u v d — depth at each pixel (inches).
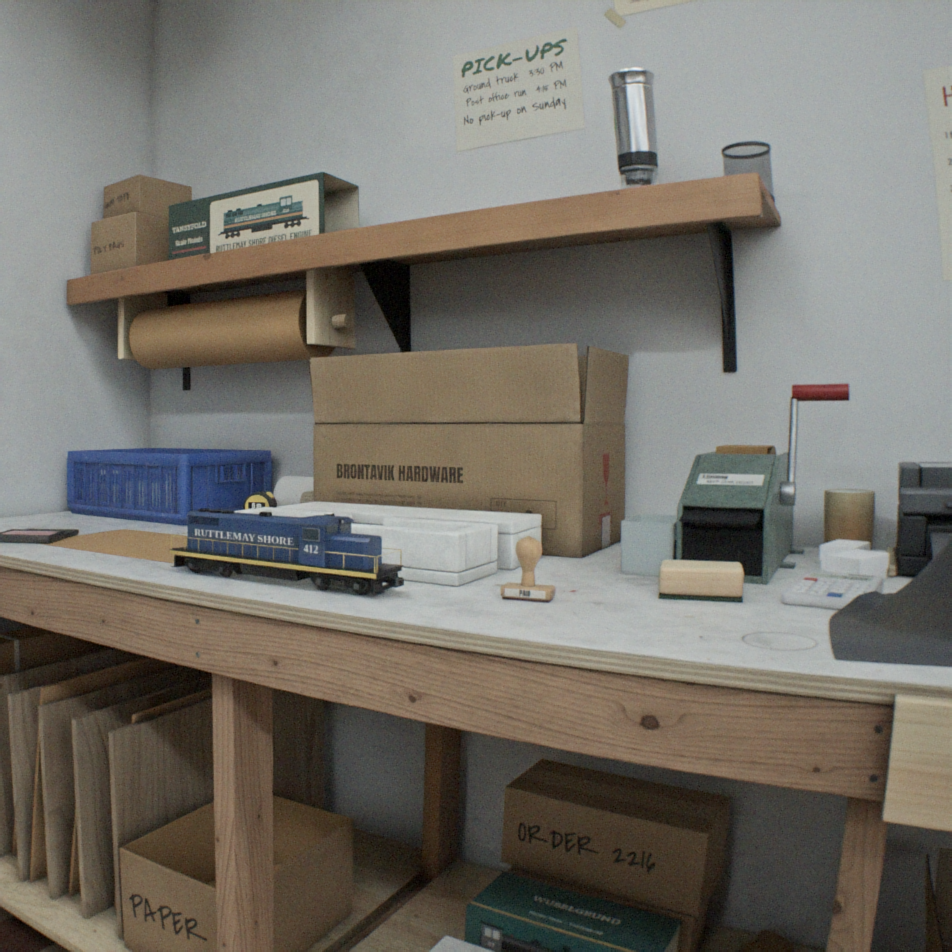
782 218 52.54
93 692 63.52
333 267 67.85
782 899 51.42
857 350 49.71
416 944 54.04
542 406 52.14
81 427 83.49
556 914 47.59
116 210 81.79
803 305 51.86
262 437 81.15
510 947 47.36
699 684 28.16
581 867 51.94
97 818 58.45
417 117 70.35
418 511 53.84
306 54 77.65
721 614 34.57
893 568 39.99
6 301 76.58
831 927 26.09
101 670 69.41
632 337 59.41
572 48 61.53
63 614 50.52
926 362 46.96
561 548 51.44
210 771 62.15
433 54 69.24
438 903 59.33
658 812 50.11
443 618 36.04
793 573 42.85
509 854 55.52
